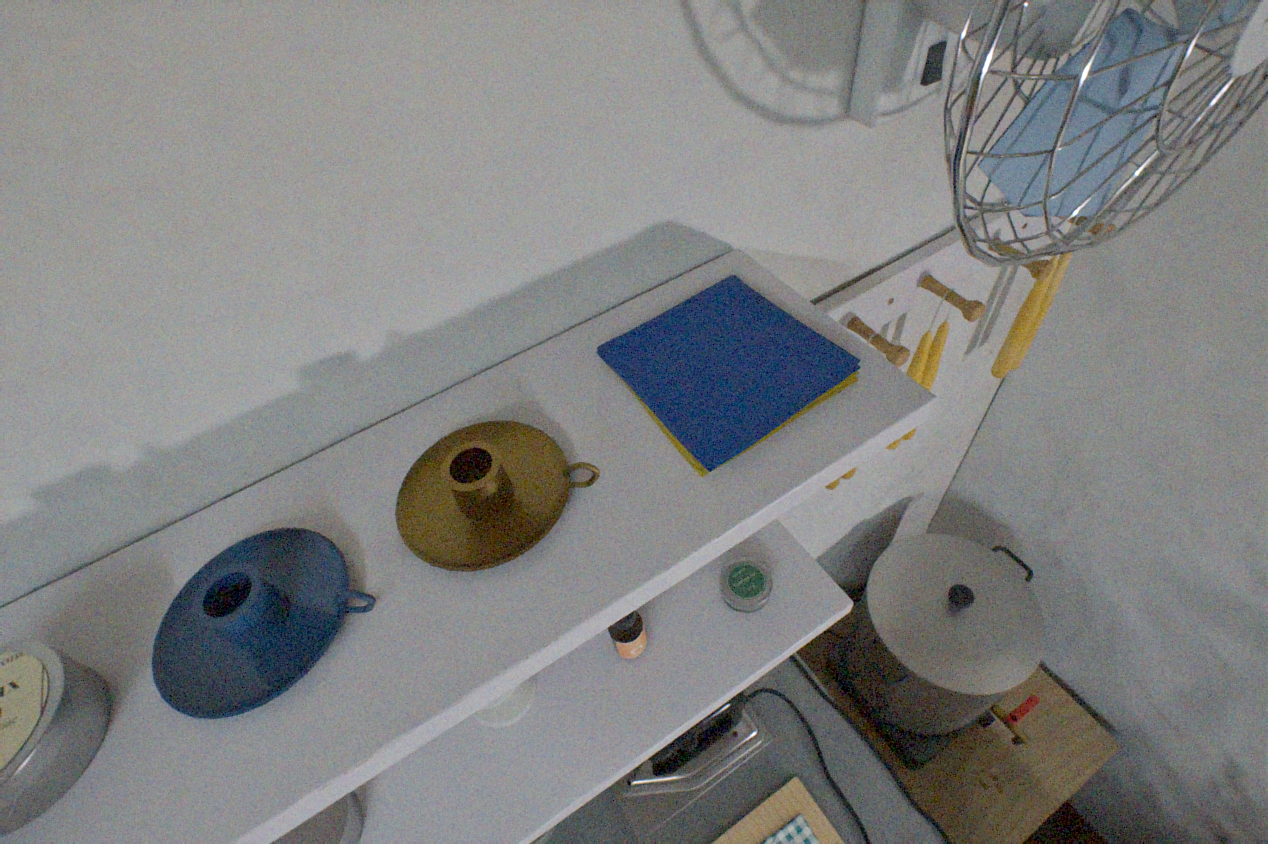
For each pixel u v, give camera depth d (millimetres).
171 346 325
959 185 313
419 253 367
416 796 544
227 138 282
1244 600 893
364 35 286
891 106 455
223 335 336
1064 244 356
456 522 361
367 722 297
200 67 262
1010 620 991
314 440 409
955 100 322
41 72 238
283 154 298
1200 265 753
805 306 452
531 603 328
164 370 331
